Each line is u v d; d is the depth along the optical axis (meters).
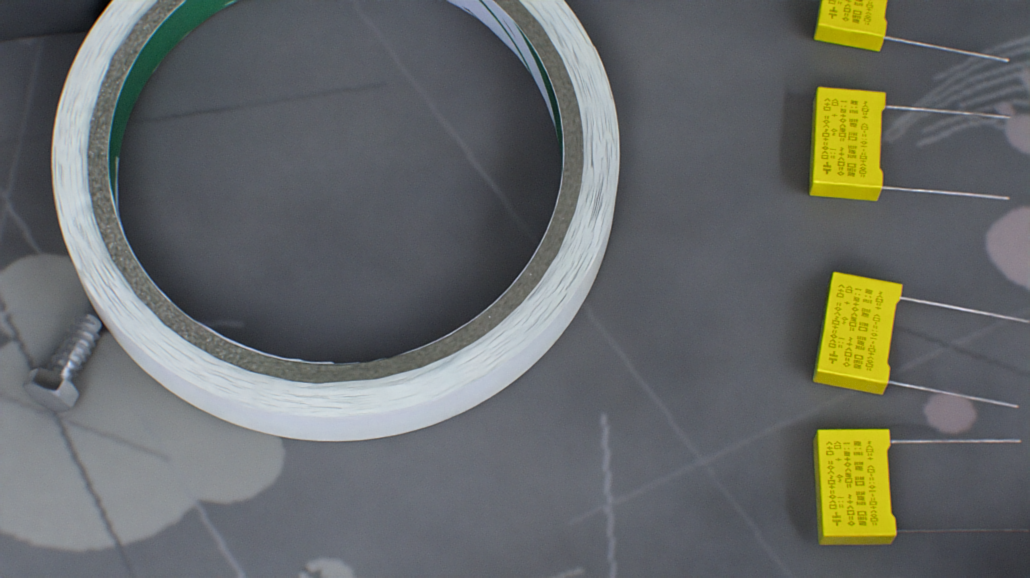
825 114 0.437
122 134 0.438
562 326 0.425
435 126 0.442
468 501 0.418
